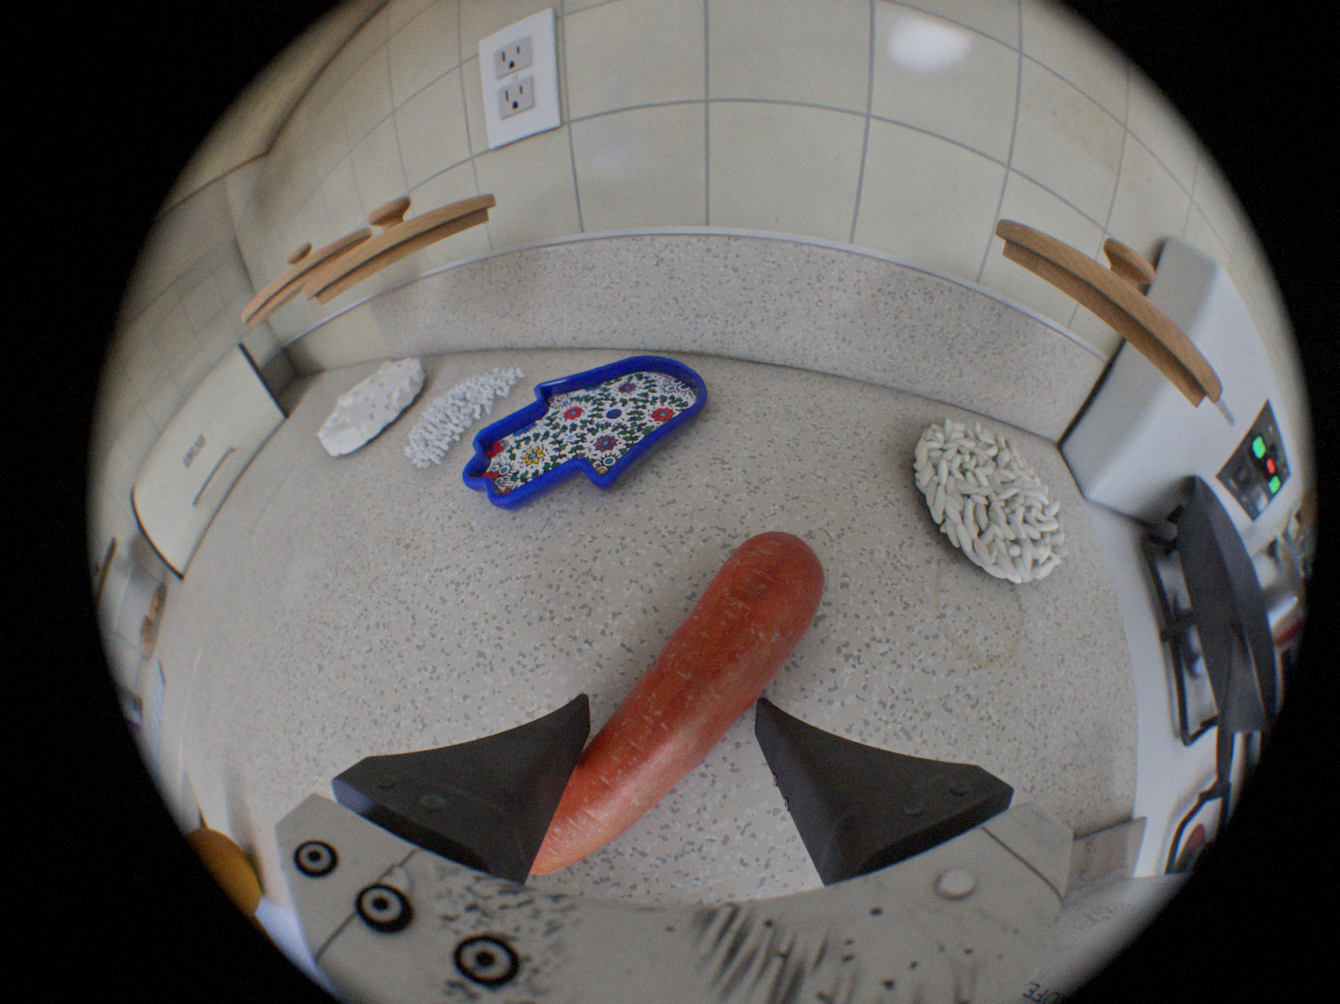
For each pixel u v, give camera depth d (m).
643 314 0.249
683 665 0.094
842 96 0.098
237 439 0.202
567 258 0.217
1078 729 0.081
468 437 0.216
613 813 0.071
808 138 0.129
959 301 0.173
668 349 0.271
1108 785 0.051
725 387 0.242
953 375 0.217
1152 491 0.134
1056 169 0.068
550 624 0.137
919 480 0.171
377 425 0.216
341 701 0.096
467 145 0.138
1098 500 0.174
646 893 0.069
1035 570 0.123
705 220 0.190
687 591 0.148
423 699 0.109
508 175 0.166
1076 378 0.165
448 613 0.136
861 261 0.178
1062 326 0.151
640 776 0.077
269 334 0.308
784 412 0.224
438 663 0.120
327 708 0.091
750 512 0.174
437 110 0.101
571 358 0.277
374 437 0.228
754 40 0.076
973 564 0.150
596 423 0.209
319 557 0.149
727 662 0.092
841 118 0.111
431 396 0.259
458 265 0.232
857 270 0.184
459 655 0.124
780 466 0.193
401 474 0.196
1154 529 0.159
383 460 0.207
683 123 0.134
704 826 0.088
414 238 0.092
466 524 0.169
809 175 0.149
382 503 0.179
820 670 0.125
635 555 0.159
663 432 0.187
